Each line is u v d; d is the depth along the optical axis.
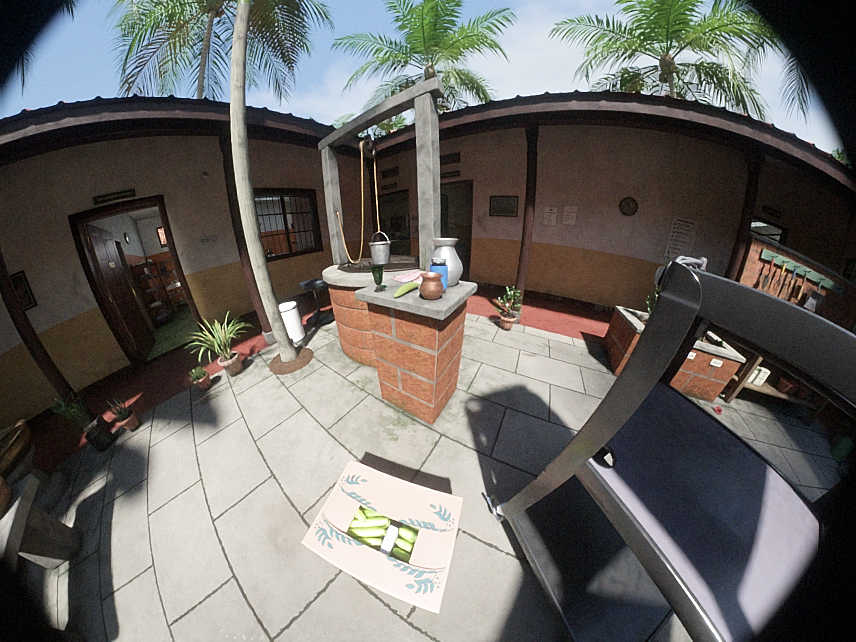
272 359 1.672
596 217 2.027
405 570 0.340
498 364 1.551
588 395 1.099
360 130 1.159
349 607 0.304
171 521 0.372
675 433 0.223
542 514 0.447
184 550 0.296
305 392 1.327
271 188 2.415
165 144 1.019
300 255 3.237
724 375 0.538
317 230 3.363
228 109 0.719
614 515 0.166
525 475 0.728
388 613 0.295
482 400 1.218
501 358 1.623
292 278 3.225
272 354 1.793
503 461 0.818
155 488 0.463
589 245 2.247
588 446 0.249
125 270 1.829
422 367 0.908
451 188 4.662
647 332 0.164
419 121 0.866
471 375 1.456
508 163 2.436
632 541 0.118
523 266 1.925
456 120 1.307
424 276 0.765
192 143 1.276
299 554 0.448
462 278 4.428
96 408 0.690
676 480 0.146
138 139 0.732
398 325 0.890
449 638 0.212
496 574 0.385
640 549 0.100
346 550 0.386
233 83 0.586
